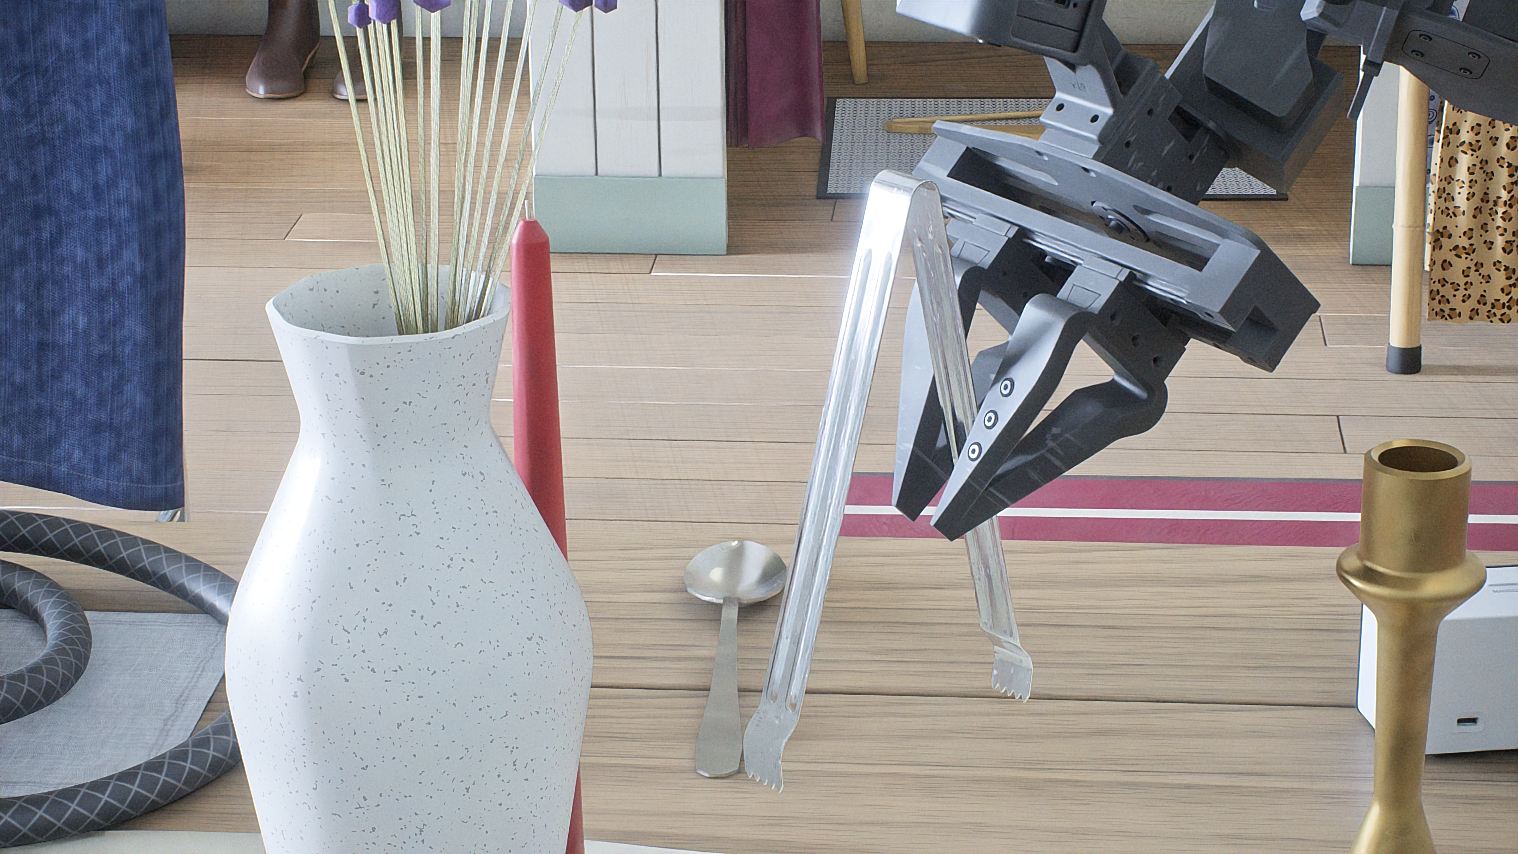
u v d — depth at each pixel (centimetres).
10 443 233.4
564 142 413.3
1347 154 455.7
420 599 95.3
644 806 116.9
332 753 96.1
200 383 374.6
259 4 522.7
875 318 95.6
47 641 127.5
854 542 139.0
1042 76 496.0
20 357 231.4
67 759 120.6
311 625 95.7
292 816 98.4
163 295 229.3
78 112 225.7
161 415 232.3
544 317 104.1
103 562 133.8
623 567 136.8
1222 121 100.2
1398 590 95.8
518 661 96.6
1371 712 121.0
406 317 97.2
